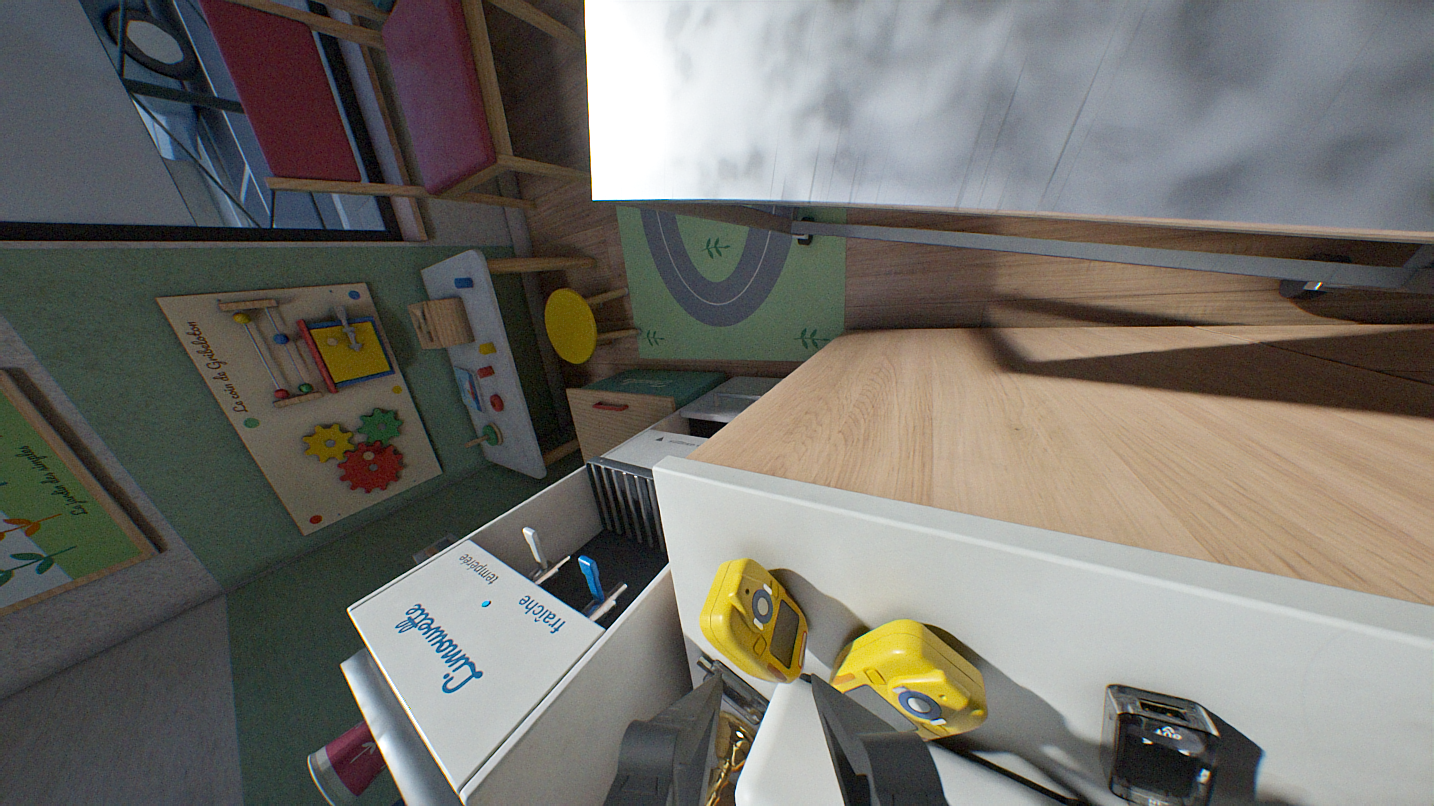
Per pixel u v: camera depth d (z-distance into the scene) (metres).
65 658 0.713
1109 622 0.145
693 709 0.139
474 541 0.503
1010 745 0.195
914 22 0.185
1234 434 0.239
